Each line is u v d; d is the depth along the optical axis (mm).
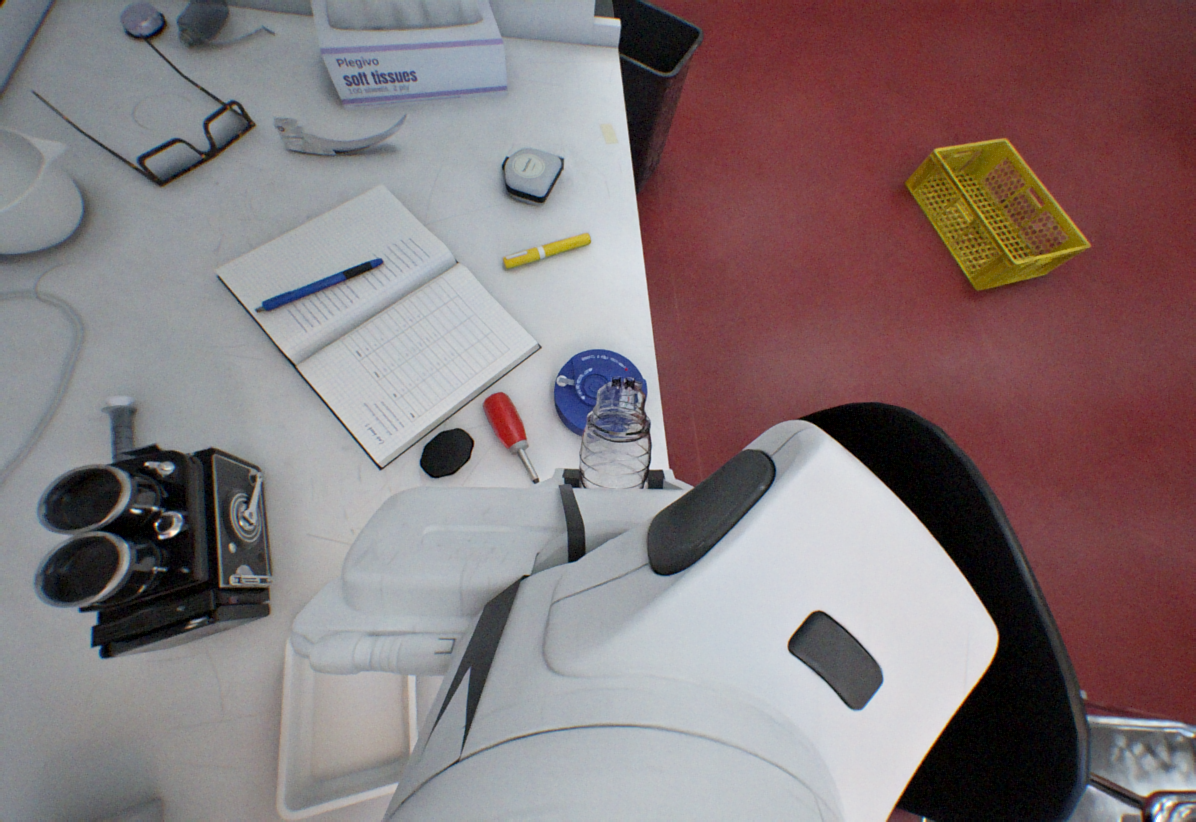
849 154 2116
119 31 626
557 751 67
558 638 84
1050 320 1919
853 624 87
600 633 81
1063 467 1669
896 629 89
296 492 453
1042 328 1897
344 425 481
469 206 605
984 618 96
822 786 78
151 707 381
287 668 384
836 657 85
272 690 395
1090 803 938
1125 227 2197
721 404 1565
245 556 390
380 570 151
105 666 386
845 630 89
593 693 75
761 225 1881
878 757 90
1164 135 2513
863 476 88
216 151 575
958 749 415
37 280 492
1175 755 995
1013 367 1802
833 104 2231
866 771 89
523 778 64
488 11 642
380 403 485
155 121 583
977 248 2001
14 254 498
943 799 436
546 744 68
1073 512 1608
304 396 487
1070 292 1994
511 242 593
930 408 1679
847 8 2545
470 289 545
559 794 62
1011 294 1942
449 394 499
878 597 88
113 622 328
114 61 607
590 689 76
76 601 289
